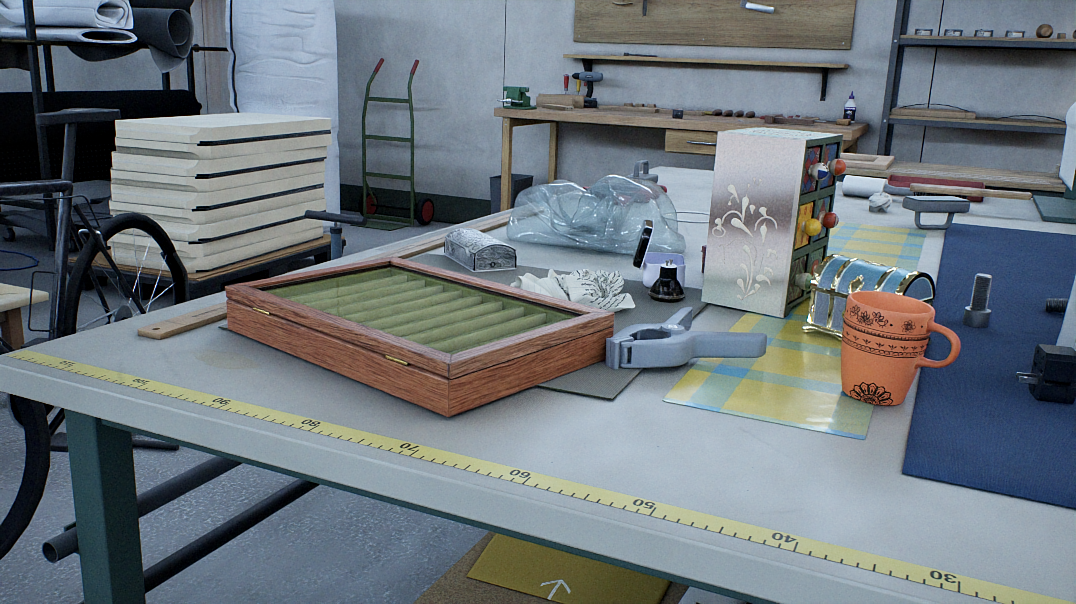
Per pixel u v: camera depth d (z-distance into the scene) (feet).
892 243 5.534
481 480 2.229
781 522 2.080
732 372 3.081
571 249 5.006
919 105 16.470
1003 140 16.022
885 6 16.352
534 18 19.241
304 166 15.822
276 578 6.703
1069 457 2.482
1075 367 2.835
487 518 2.208
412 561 6.998
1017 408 2.835
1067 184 6.926
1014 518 2.141
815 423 2.664
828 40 16.826
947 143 16.411
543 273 4.374
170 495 3.566
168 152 13.675
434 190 21.222
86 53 18.461
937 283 4.496
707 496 2.192
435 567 6.928
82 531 3.160
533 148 19.911
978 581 1.866
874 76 16.682
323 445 2.394
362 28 21.090
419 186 21.373
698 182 8.101
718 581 1.979
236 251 14.295
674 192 7.405
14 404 7.562
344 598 6.490
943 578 1.872
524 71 19.603
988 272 4.795
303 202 15.882
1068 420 2.751
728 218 3.818
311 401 2.690
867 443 2.542
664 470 2.323
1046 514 2.167
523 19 19.352
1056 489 2.285
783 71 17.340
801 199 3.663
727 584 1.971
